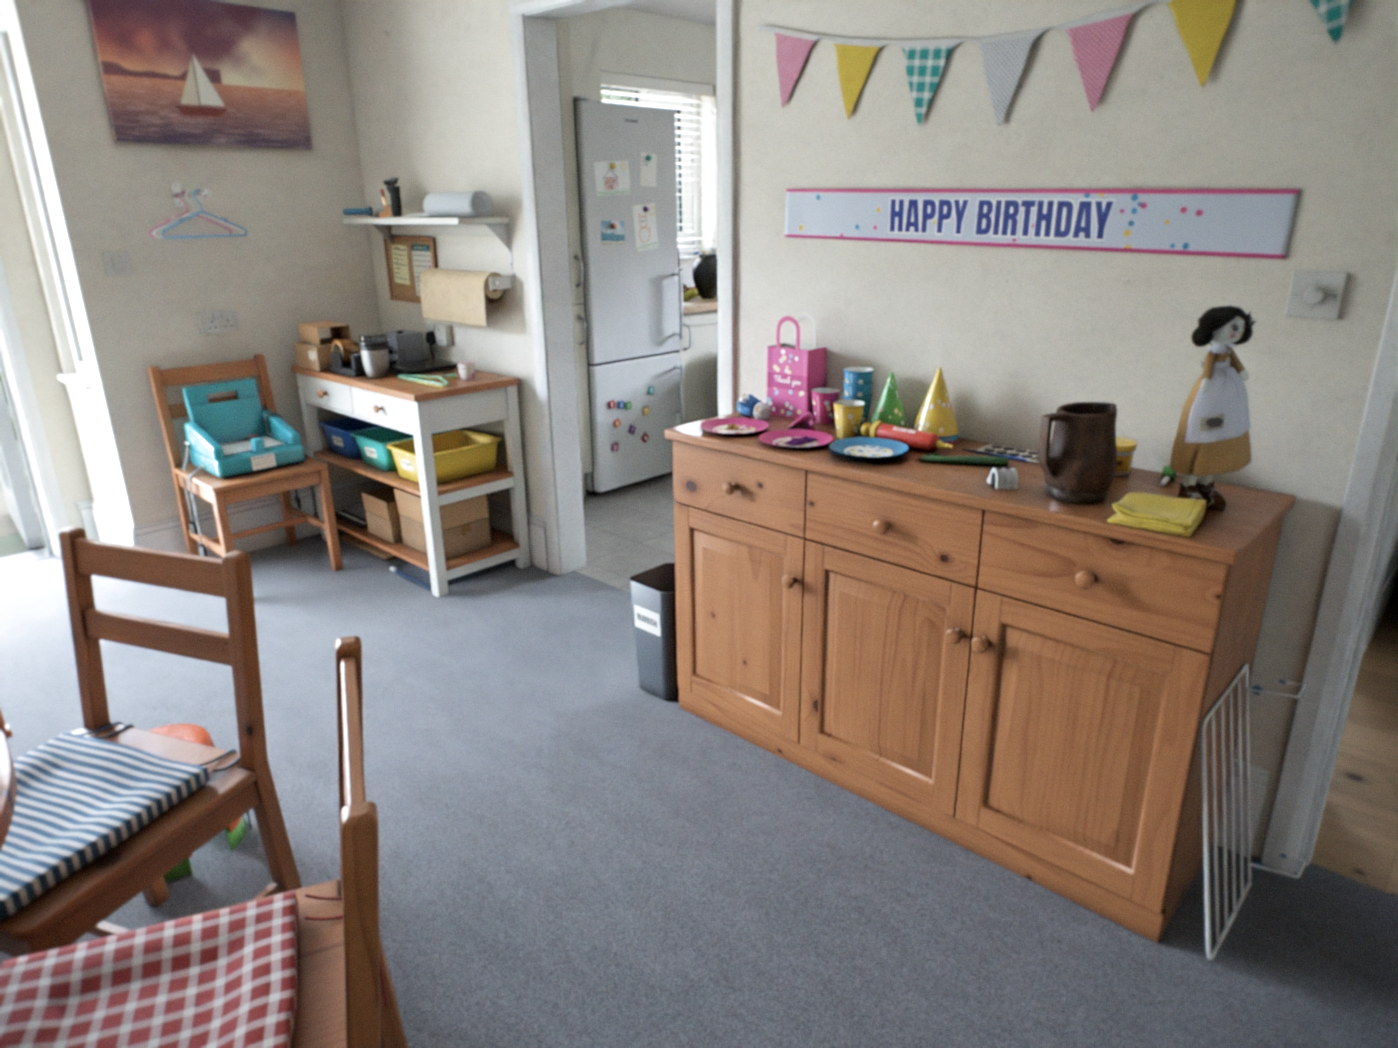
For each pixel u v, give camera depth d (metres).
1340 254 1.652
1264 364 1.777
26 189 3.490
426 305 3.615
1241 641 1.756
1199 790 1.771
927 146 2.143
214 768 1.612
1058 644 1.773
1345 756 2.380
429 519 3.331
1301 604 1.835
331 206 3.873
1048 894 1.916
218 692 2.767
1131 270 1.902
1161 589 1.603
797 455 2.101
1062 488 1.738
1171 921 1.840
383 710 2.656
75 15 3.108
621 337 4.417
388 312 4.072
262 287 3.740
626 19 4.777
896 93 2.164
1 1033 1.055
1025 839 1.927
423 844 2.091
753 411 2.476
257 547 3.938
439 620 3.237
